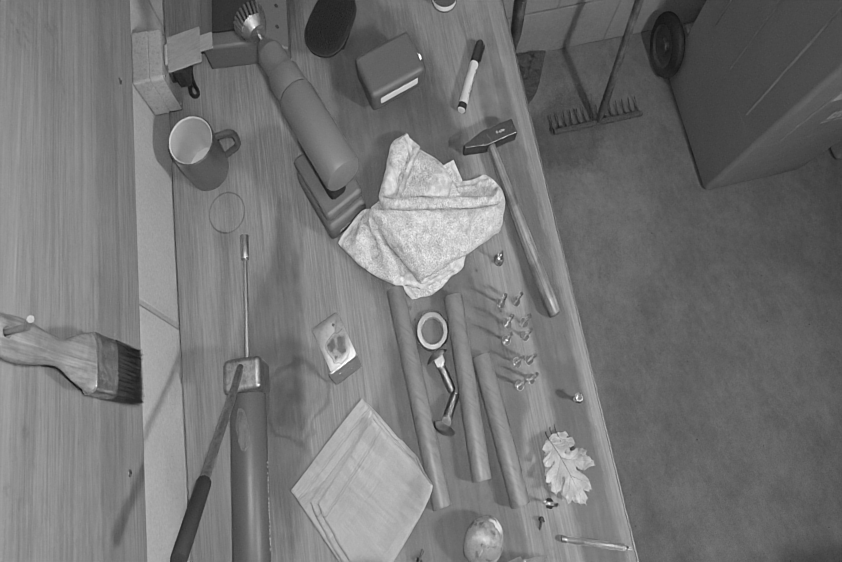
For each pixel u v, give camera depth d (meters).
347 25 1.028
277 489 0.846
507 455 0.837
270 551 0.796
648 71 2.111
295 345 0.905
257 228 0.957
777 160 1.842
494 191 0.953
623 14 2.036
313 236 0.955
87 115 0.667
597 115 2.042
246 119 1.012
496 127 0.987
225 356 0.898
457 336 0.884
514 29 1.613
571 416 0.883
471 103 1.030
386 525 0.827
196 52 0.882
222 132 0.915
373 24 1.071
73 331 0.569
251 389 0.824
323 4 1.038
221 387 0.885
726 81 1.751
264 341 0.906
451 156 1.000
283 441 0.865
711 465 1.736
